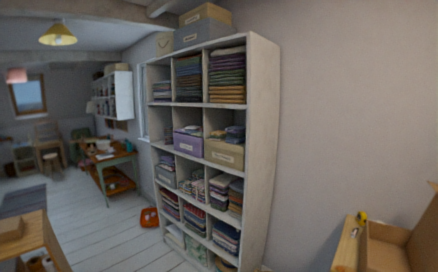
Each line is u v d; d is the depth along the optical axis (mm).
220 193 1127
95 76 3045
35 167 3311
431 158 564
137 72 2278
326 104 897
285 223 1184
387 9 579
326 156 941
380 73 679
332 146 910
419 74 555
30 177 3039
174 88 1281
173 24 1451
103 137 3431
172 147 1411
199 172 1488
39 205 2162
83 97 3952
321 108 920
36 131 3257
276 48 957
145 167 2553
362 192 819
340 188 904
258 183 1011
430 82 527
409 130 627
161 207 1736
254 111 863
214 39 994
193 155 1201
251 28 1107
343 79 810
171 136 1484
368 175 791
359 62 737
